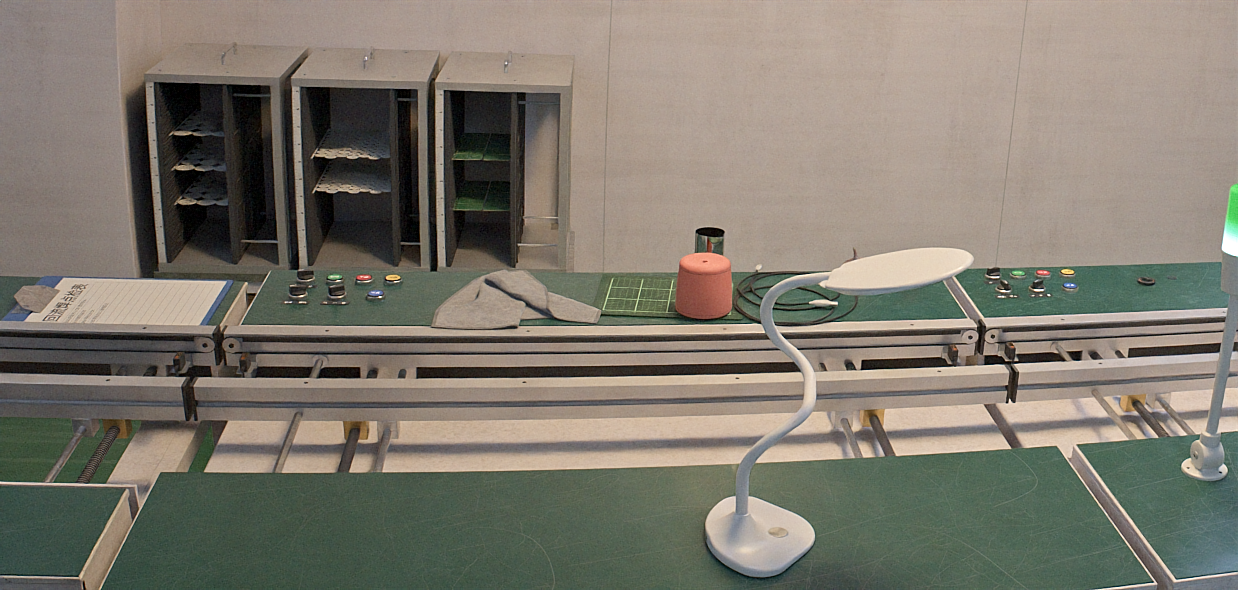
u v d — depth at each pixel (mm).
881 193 3920
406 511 1425
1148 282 2476
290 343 1822
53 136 2777
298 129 2970
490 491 1500
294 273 2032
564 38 3493
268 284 1973
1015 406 2150
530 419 1796
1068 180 4118
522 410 1789
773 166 3786
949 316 2231
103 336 1715
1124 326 2297
